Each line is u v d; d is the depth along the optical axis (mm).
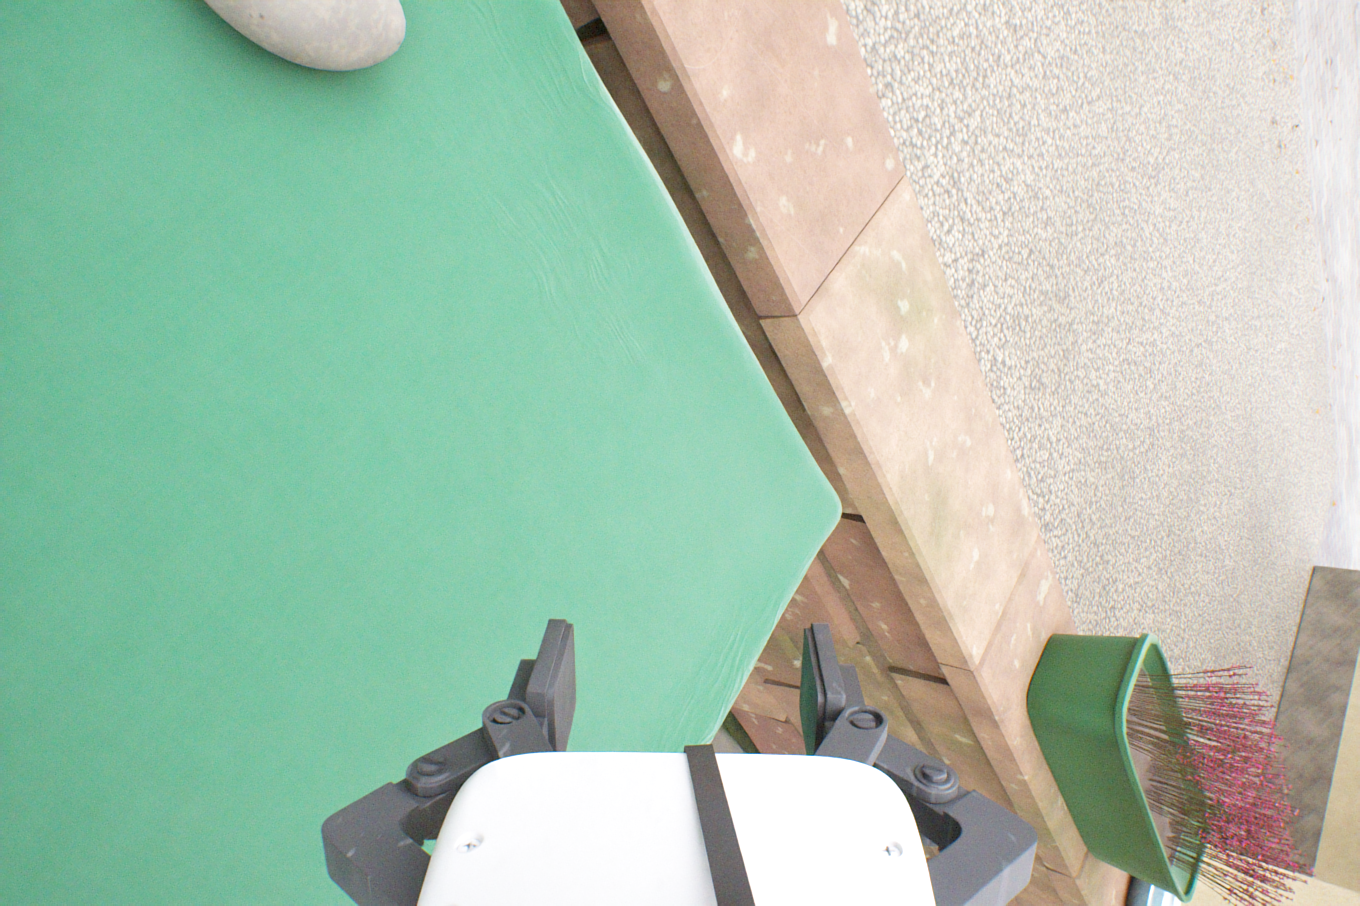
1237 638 5027
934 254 1018
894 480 985
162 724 458
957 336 1067
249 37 452
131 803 450
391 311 534
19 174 404
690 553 731
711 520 746
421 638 561
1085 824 1407
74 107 417
